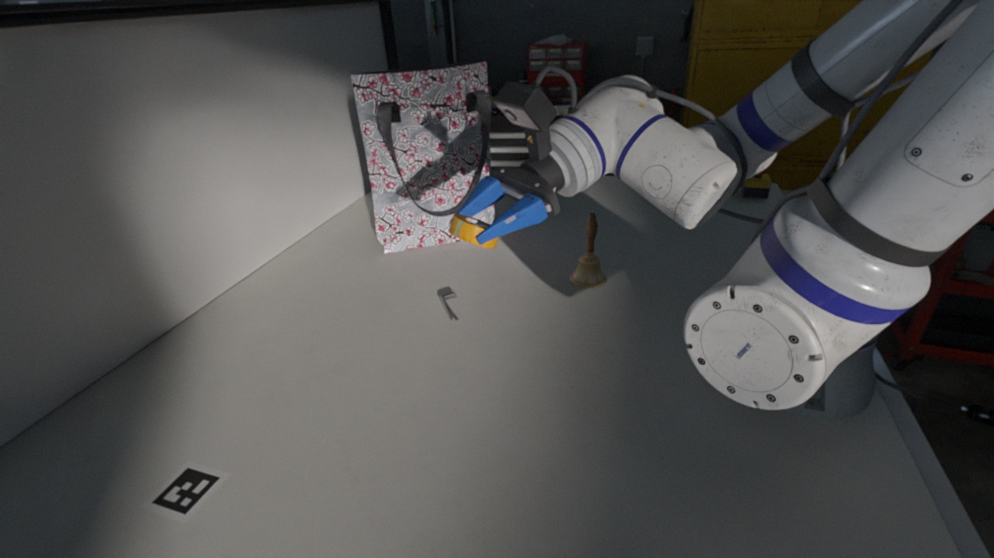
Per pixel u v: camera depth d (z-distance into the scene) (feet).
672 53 9.812
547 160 2.156
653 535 1.982
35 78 2.552
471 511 2.117
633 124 2.131
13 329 2.578
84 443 2.573
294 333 3.328
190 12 3.226
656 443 2.376
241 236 3.962
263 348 3.201
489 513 2.104
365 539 2.033
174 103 3.295
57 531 2.140
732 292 1.884
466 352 3.054
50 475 2.404
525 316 3.355
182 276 3.492
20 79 2.493
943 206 1.391
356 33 5.126
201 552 2.023
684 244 4.140
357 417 2.629
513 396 2.702
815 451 2.287
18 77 2.485
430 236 4.308
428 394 2.751
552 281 3.735
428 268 4.017
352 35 5.065
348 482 2.278
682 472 2.228
